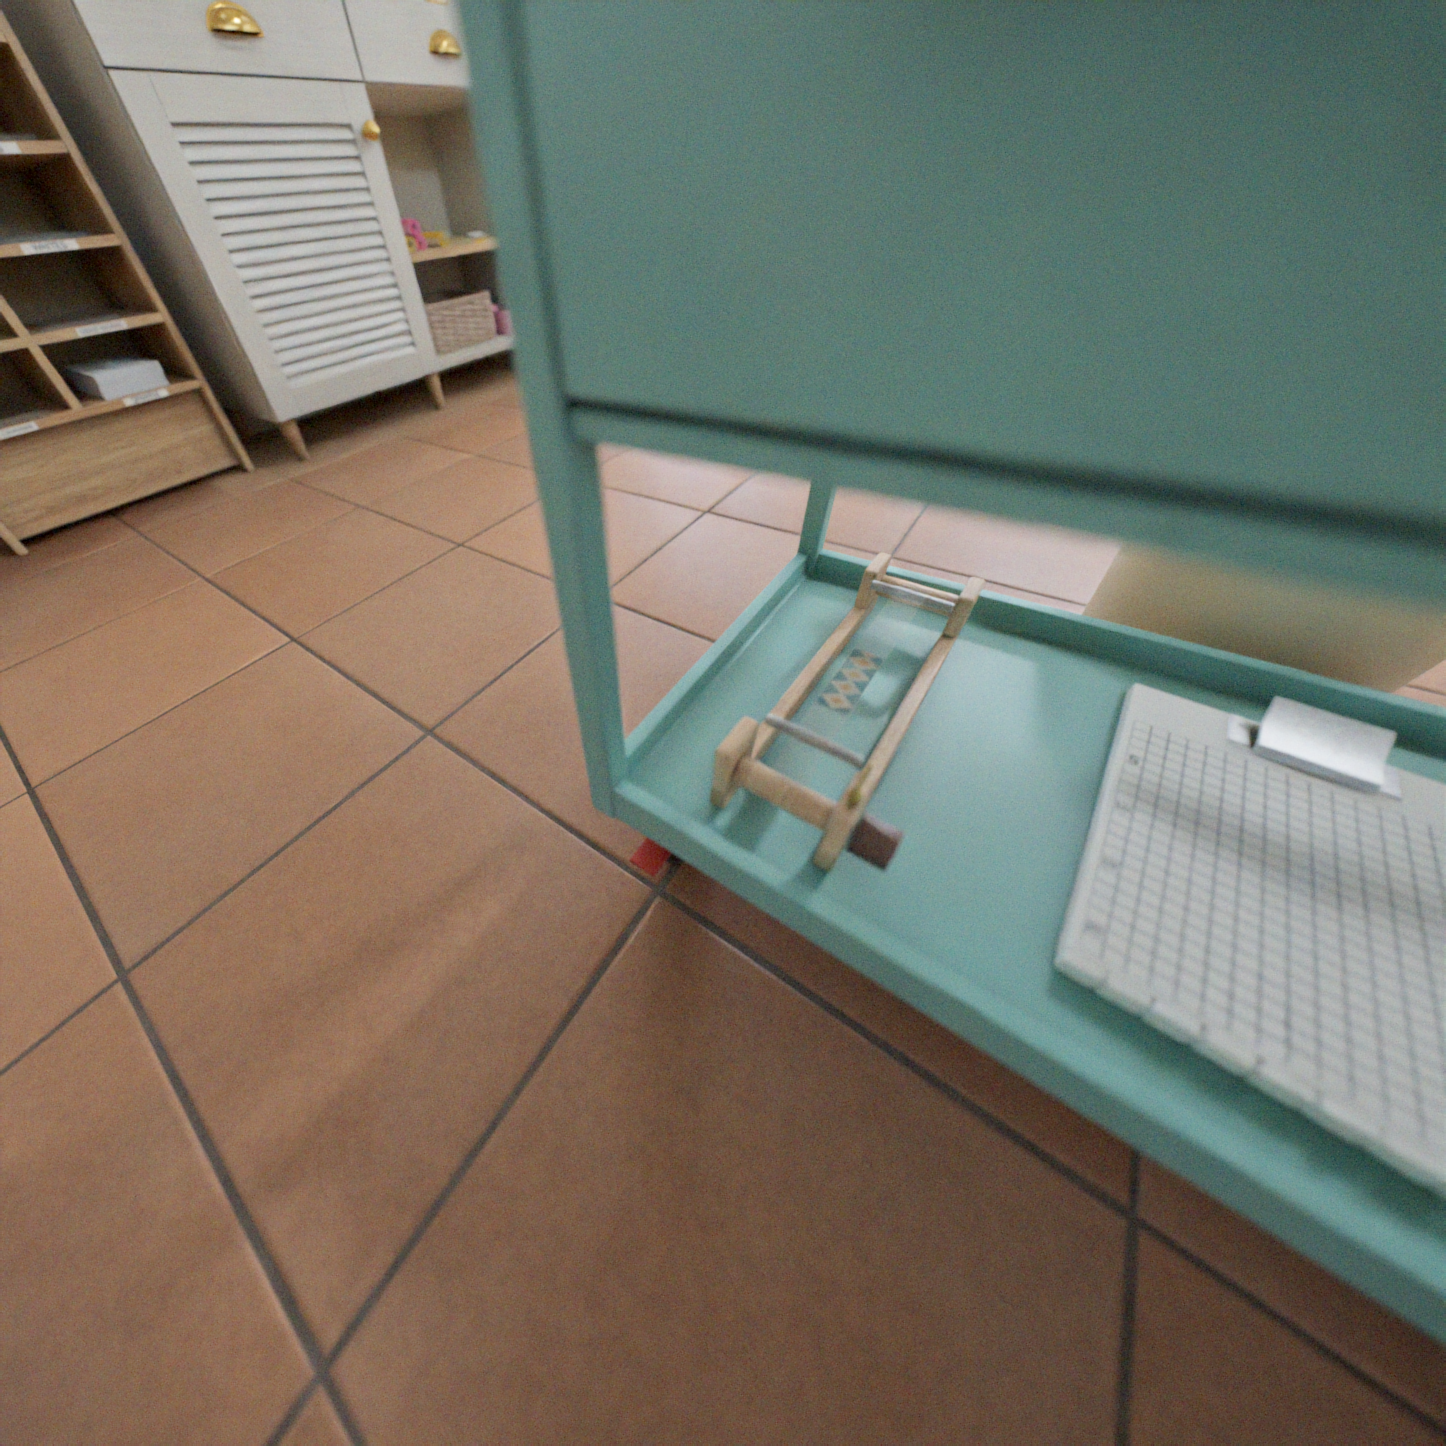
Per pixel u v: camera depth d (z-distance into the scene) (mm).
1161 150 82
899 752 397
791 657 484
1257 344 88
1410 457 85
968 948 296
